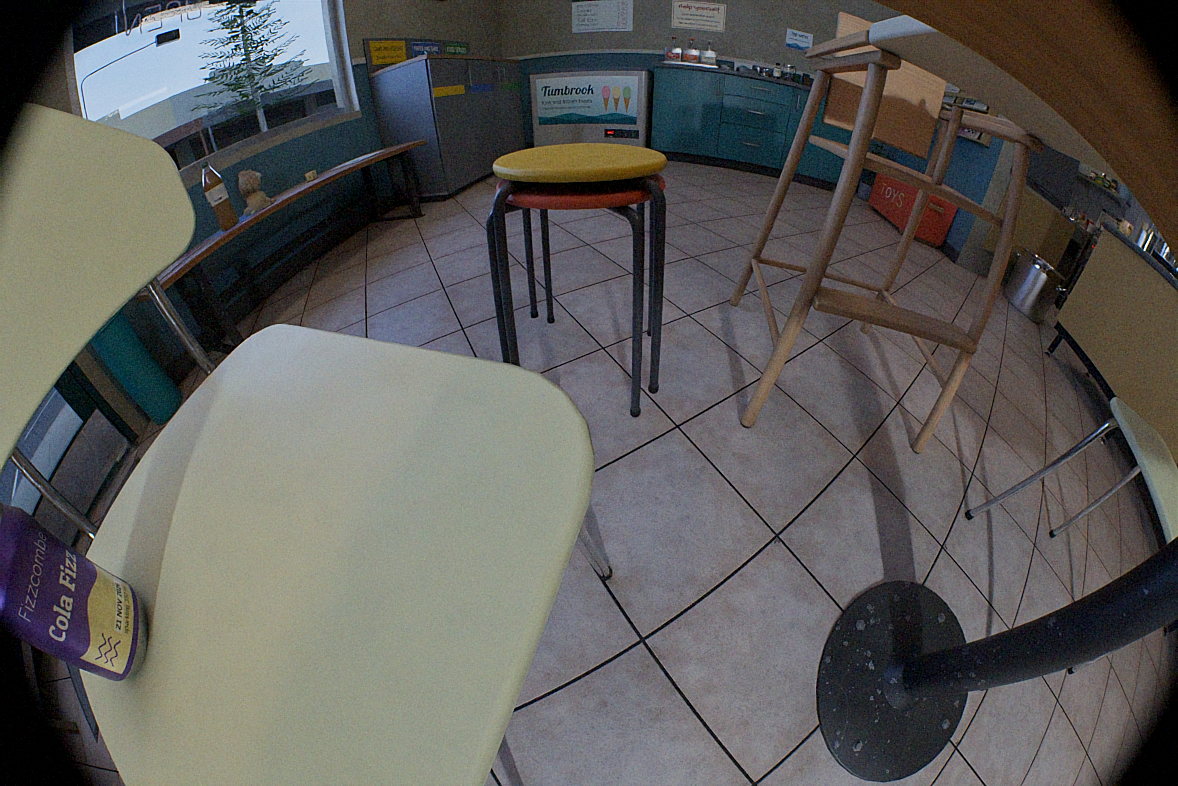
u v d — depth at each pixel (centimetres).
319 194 141.2
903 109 45.2
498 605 11.5
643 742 34.4
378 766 6.5
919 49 18.7
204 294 70.7
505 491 15.0
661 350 90.8
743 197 202.1
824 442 69.8
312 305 115.3
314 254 150.4
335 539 12.7
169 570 9.1
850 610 44.2
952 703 26.9
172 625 7.2
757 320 101.3
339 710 7.7
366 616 10.6
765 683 39.0
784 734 32.7
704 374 84.7
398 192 197.8
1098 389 81.5
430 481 15.2
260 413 17.7
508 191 46.3
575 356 89.2
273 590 10.4
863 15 147.9
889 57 24.7
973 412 74.2
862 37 25.1
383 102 149.4
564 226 153.3
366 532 13.1
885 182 201.7
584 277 117.8
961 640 34.6
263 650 8.4
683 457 68.4
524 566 12.7
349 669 8.9
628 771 31.2
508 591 11.9
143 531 9.9
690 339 94.1
